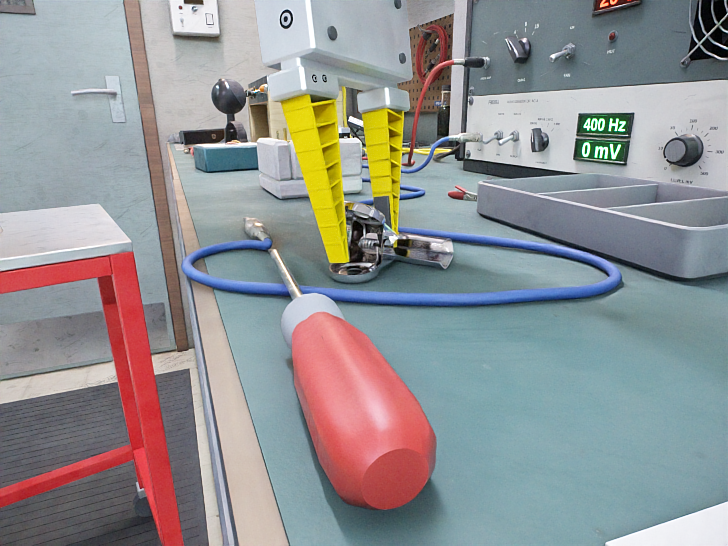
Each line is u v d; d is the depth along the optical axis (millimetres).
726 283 250
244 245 323
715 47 447
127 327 706
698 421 140
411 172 686
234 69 1811
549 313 217
